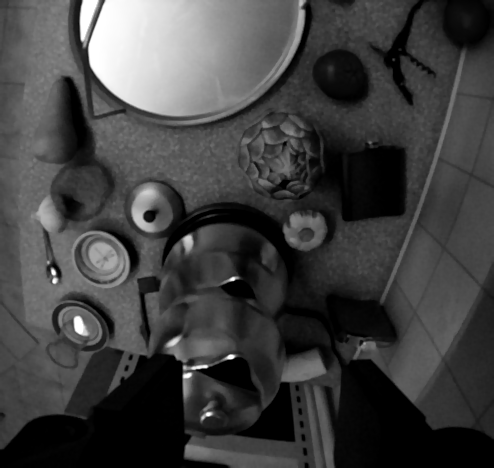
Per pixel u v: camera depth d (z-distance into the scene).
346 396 0.082
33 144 0.432
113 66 0.448
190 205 0.527
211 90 0.461
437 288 0.431
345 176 0.479
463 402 0.319
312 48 0.440
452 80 0.444
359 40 0.432
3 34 1.201
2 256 1.606
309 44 0.438
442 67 0.438
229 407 0.296
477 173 0.384
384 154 0.468
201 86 0.459
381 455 0.052
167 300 0.410
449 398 0.345
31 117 0.477
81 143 0.493
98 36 0.431
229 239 0.439
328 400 0.721
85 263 0.554
